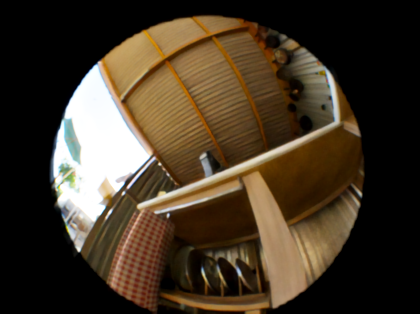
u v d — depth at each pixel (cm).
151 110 139.2
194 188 43.5
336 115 21.3
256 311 6.4
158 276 20.2
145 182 135.4
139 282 14.8
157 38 63.1
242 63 94.6
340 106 17.1
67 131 112.9
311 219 57.1
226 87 119.9
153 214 38.7
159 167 174.4
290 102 107.0
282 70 72.9
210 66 101.4
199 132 159.9
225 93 125.2
